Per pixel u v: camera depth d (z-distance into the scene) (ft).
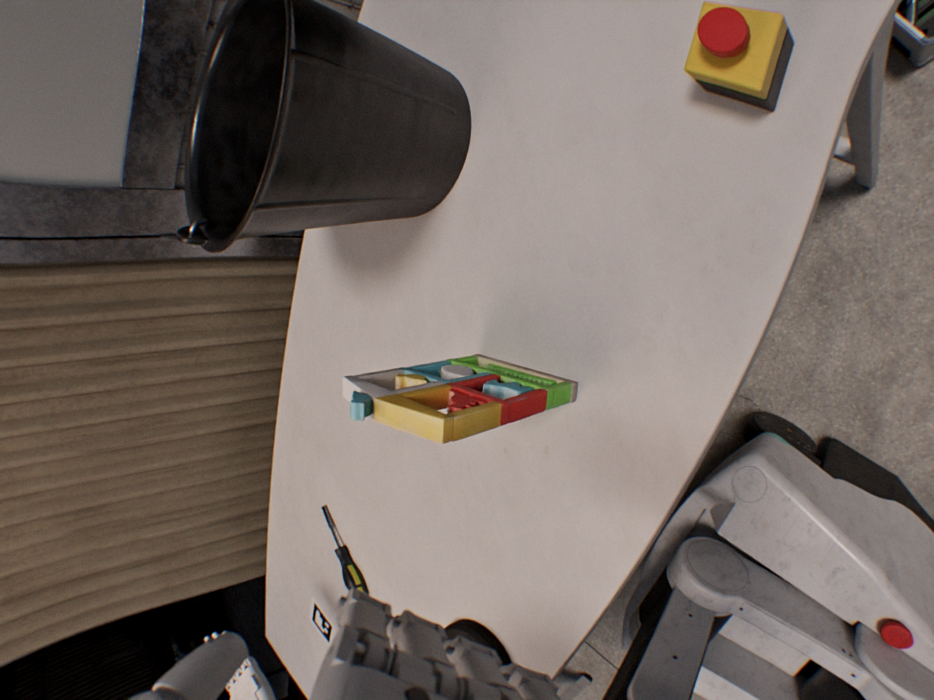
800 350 3.329
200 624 13.537
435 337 2.156
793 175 1.139
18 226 1.972
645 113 1.415
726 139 1.255
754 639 2.525
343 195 1.627
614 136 1.500
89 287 2.426
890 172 2.684
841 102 1.008
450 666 0.405
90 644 17.089
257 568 4.635
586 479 1.702
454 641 0.526
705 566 2.443
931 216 2.547
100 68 1.927
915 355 2.705
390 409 1.349
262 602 11.929
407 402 1.365
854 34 0.960
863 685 1.883
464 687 0.365
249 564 4.456
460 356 2.064
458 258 2.020
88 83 1.924
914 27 2.412
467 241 1.978
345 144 1.467
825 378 3.203
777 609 2.195
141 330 2.802
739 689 2.270
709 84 1.172
